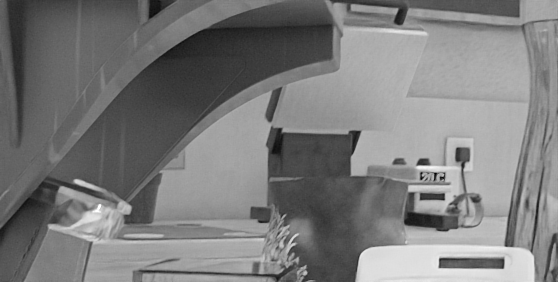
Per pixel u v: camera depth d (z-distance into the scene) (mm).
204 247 1952
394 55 2473
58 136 313
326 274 731
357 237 734
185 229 2226
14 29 315
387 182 740
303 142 2563
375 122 2552
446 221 2325
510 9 3065
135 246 1894
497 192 3049
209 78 391
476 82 3039
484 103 3031
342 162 2610
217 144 2668
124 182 388
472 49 3034
